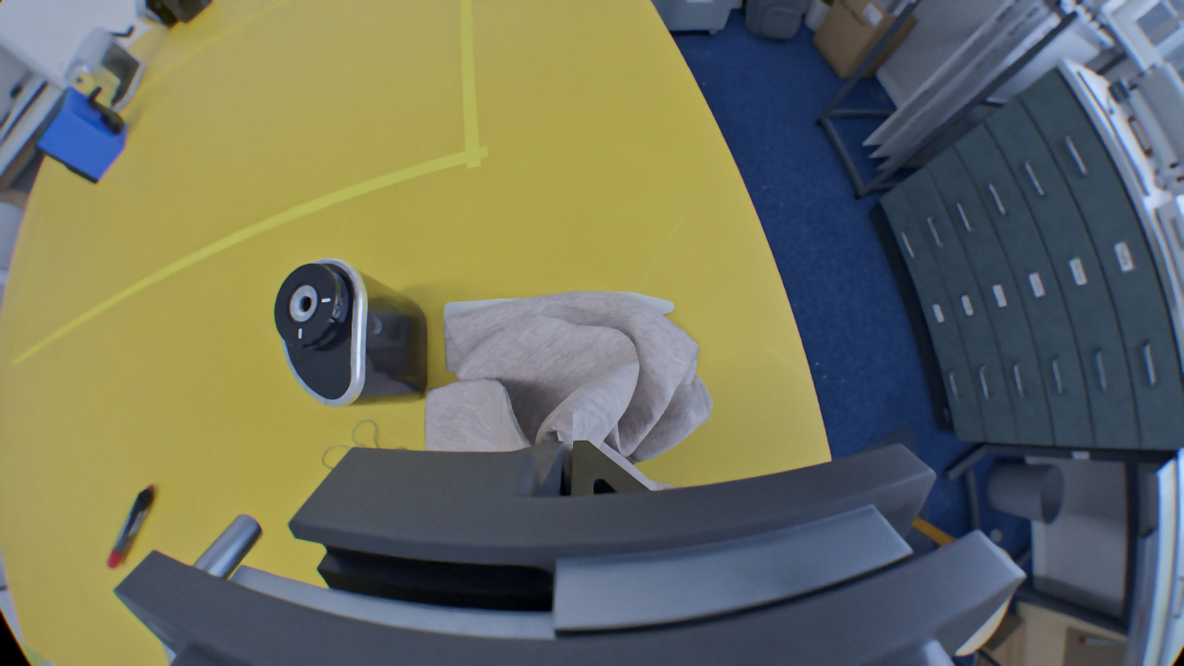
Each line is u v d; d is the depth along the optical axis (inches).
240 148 10.30
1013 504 33.09
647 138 10.58
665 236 9.79
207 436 7.75
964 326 34.17
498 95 10.85
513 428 4.41
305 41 11.82
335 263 6.05
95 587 5.24
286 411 8.19
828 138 52.50
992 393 30.62
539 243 9.61
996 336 29.61
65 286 8.42
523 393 8.10
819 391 42.37
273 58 11.60
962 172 30.06
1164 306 10.77
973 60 24.73
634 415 8.05
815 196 49.35
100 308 8.36
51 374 7.26
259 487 7.57
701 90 53.32
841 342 44.04
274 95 10.97
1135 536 13.86
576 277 9.42
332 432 8.16
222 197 9.75
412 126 10.49
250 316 8.77
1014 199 24.49
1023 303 25.63
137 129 10.82
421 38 11.63
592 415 4.49
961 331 34.73
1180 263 9.74
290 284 5.49
